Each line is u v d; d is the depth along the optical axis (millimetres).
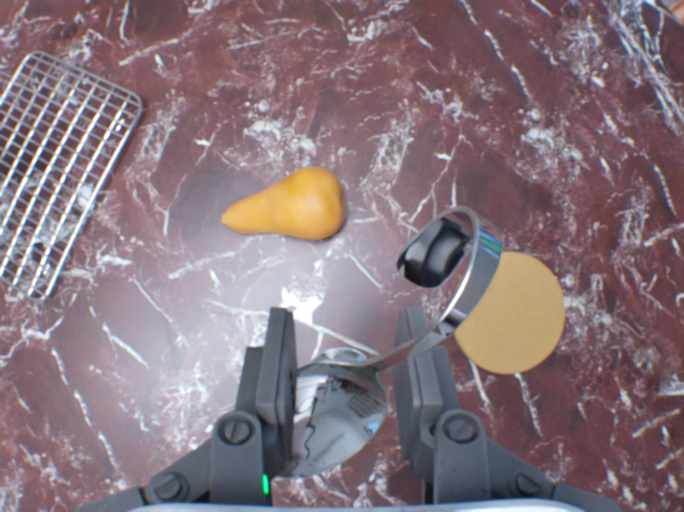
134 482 449
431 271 153
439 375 132
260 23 490
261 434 109
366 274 471
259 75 485
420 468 120
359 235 474
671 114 493
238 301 466
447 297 471
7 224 467
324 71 487
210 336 463
